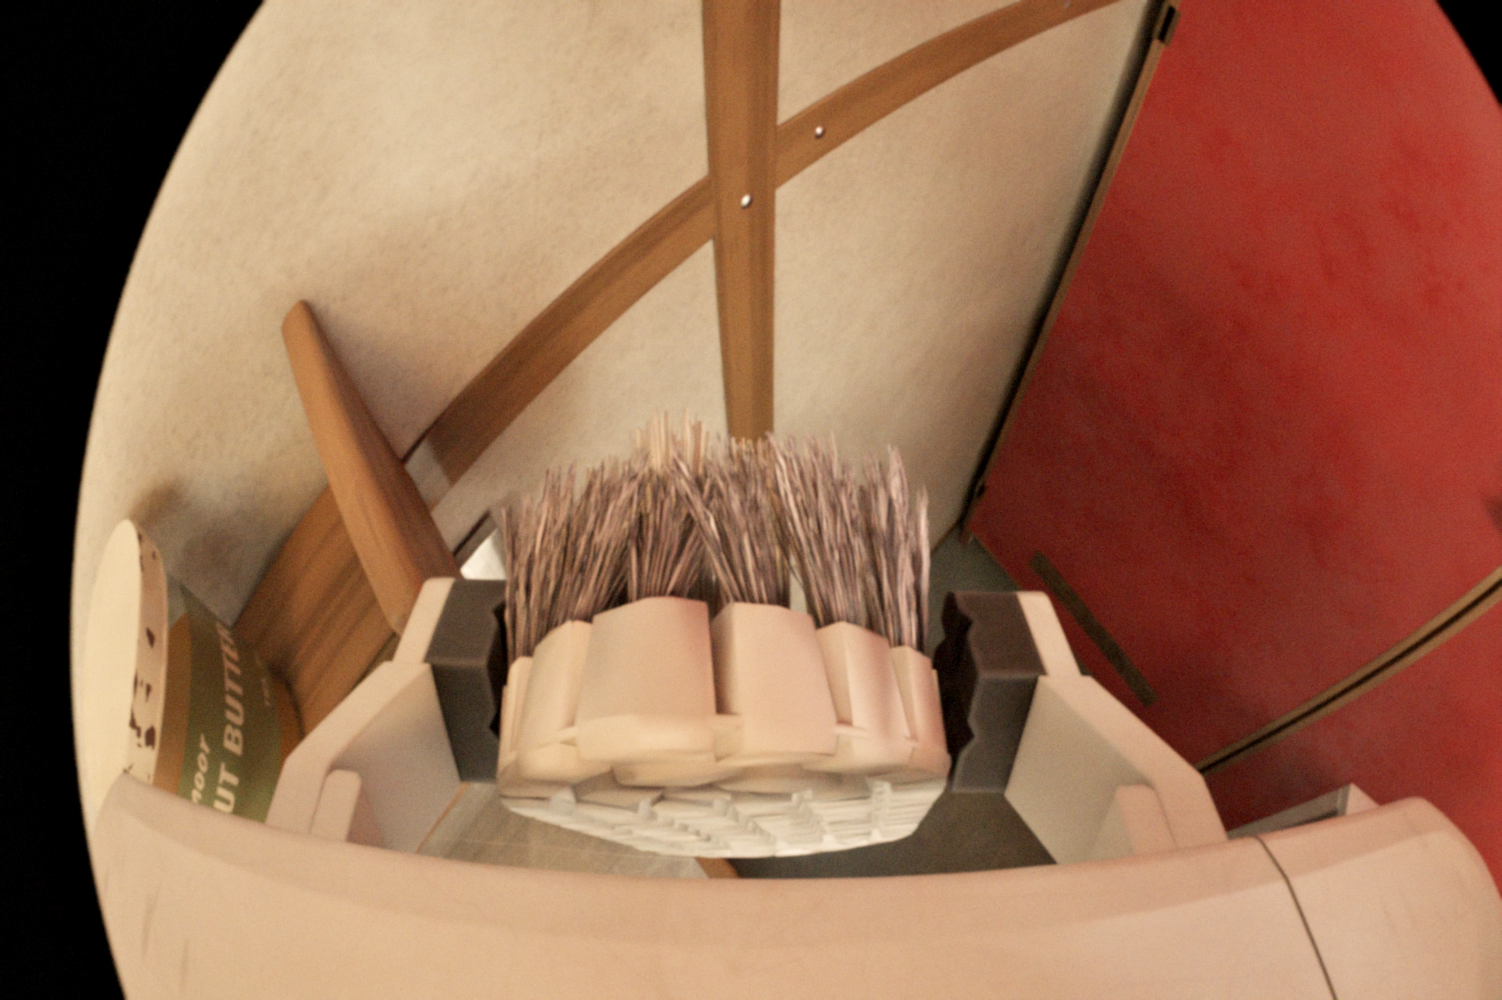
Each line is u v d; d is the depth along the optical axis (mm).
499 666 88
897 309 573
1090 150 659
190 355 122
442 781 87
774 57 270
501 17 159
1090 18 449
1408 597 616
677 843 151
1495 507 444
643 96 237
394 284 198
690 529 80
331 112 126
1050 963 55
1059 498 1084
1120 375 836
